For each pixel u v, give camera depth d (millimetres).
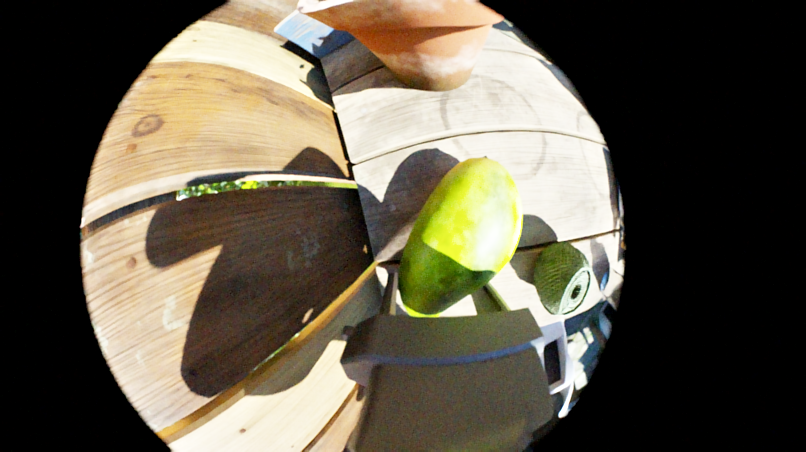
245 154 74
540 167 51
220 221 63
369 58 88
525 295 84
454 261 72
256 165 82
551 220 56
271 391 66
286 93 97
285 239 102
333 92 130
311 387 96
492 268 65
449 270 76
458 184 66
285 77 92
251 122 74
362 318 180
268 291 85
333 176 159
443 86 68
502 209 51
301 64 108
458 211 66
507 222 52
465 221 63
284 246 100
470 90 62
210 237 58
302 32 51
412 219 133
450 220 70
